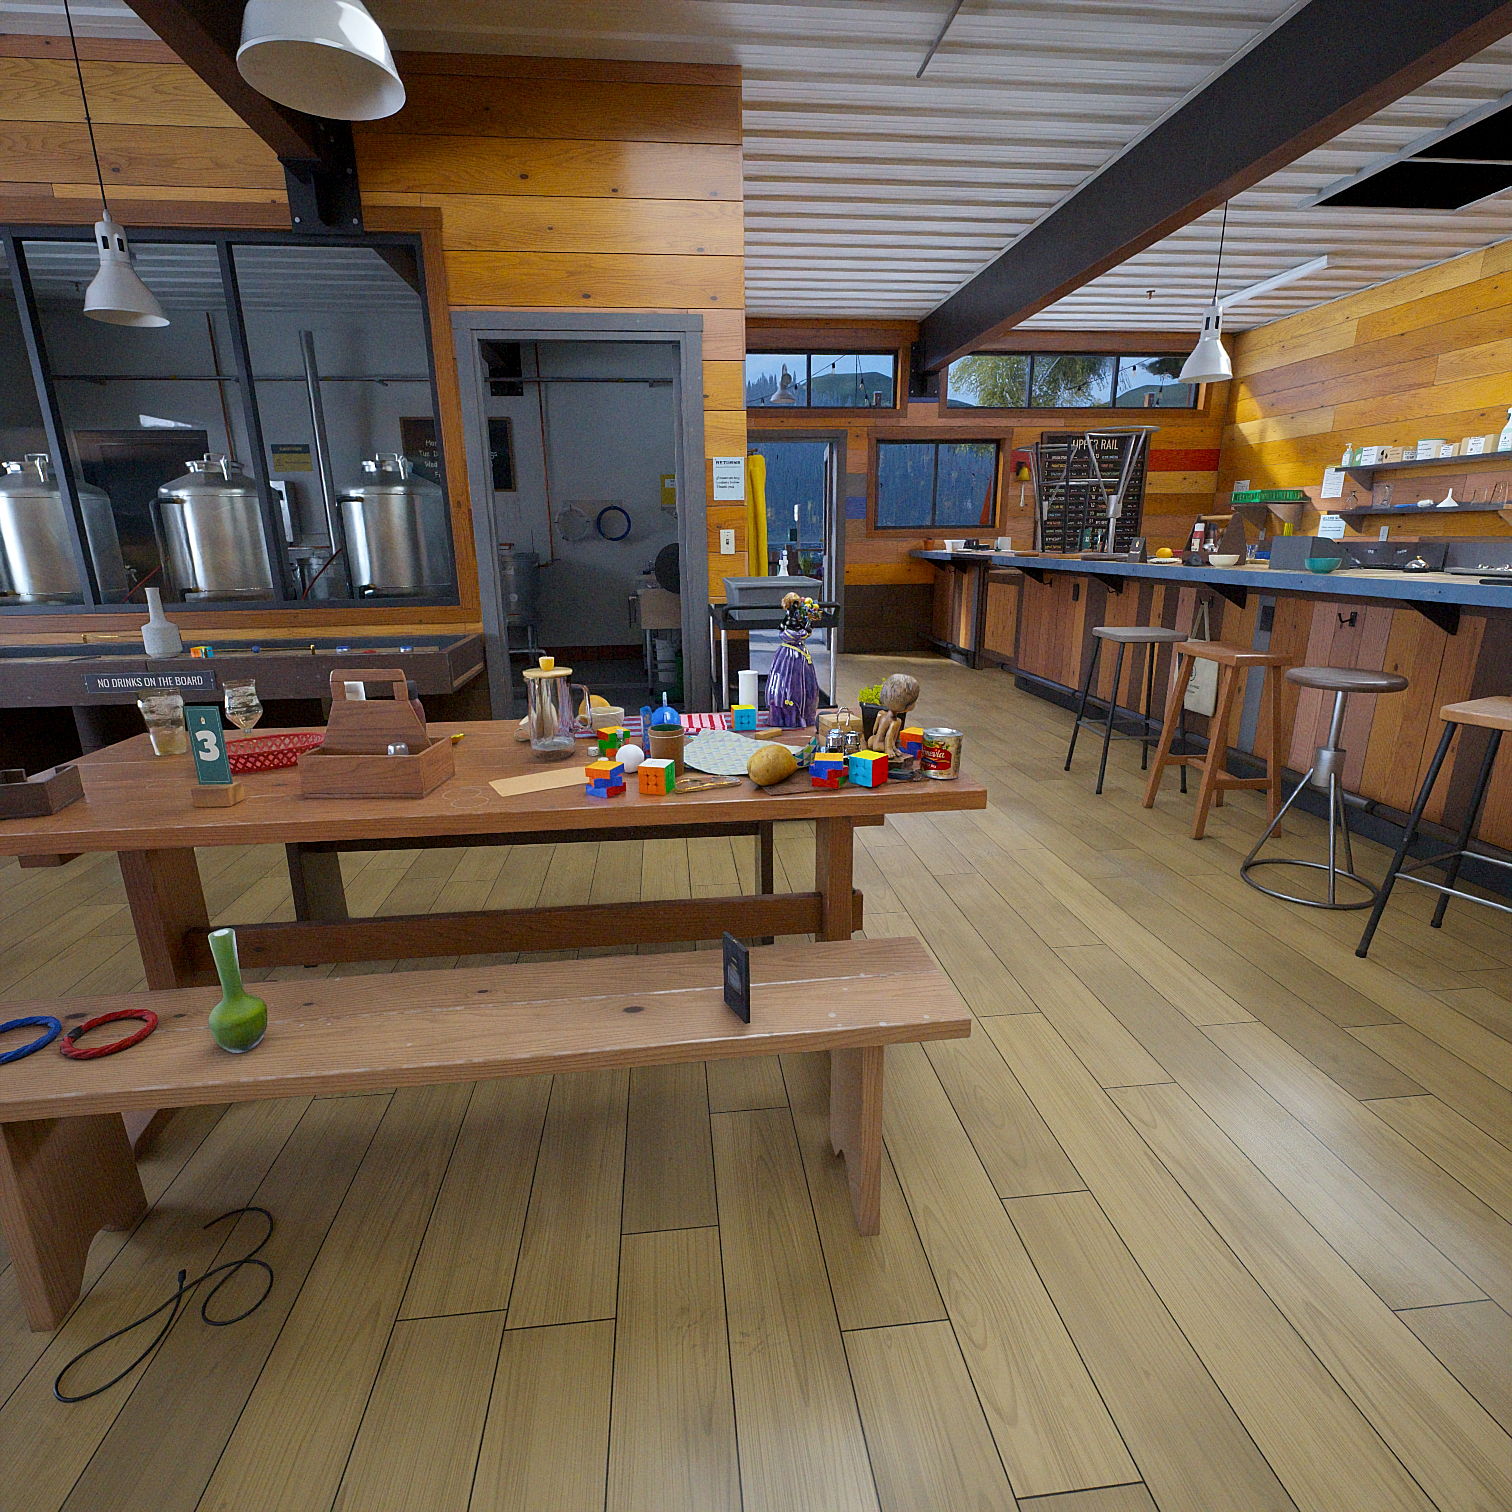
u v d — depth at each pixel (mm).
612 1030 1343
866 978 1489
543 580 8155
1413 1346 1271
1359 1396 1199
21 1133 1277
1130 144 4288
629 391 7783
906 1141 1714
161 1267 1440
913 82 3703
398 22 3228
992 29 3329
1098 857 3183
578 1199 1575
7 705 3273
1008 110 3972
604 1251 1460
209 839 1456
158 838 1446
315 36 1383
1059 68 3614
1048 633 6055
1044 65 3592
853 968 1525
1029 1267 1417
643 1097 1859
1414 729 3115
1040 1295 1365
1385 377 6574
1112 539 5038
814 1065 1962
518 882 3026
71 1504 1087
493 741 2015
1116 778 4188
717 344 3838
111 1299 1380
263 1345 1298
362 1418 1188
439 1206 1563
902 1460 1125
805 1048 1340
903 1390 1217
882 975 1502
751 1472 1113
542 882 3023
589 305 3739
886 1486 1095
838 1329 1311
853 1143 1500
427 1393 1222
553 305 3723
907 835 3441
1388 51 2822
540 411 7701
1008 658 6835
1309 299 7009
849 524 8327
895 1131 1743
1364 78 2921
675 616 6350
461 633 4060
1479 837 2881
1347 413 6950
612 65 3506
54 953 2549
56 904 2895
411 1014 1396
